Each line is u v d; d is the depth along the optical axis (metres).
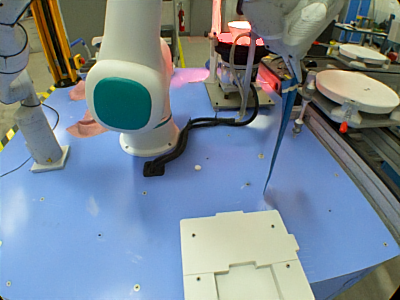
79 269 0.463
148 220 0.572
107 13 0.424
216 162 0.750
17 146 0.818
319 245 0.510
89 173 0.707
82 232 0.539
